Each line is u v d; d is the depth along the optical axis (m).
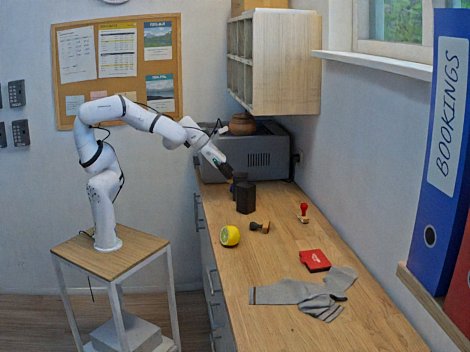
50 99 2.074
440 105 0.395
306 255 1.263
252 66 1.494
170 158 2.303
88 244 1.678
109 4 1.960
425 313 0.888
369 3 1.339
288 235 1.428
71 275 2.449
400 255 1.024
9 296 2.393
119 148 2.235
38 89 2.042
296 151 1.907
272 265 1.243
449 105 0.378
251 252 1.320
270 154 1.893
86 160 1.518
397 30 3.392
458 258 0.368
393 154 1.045
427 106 0.863
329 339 0.909
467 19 0.324
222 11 2.074
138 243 1.701
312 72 1.520
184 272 2.564
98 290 2.502
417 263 0.457
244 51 1.635
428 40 0.954
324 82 1.509
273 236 1.423
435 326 0.839
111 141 2.215
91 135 1.520
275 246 1.355
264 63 1.481
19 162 2.155
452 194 0.384
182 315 2.358
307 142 1.766
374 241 1.180
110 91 2.112
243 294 1.100
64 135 2.155
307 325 0.965
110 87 2.105
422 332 0.895
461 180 0.367
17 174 2.176
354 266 1.219
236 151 1.862
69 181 2.248
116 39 2.022
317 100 1.560
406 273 0.476
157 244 1.696
